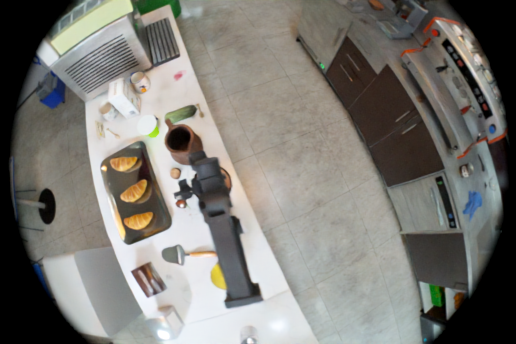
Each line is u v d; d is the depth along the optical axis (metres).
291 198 1.802
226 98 1.980
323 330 1.522
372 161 1.924
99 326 0.681
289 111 1.985
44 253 1.440
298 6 2.396
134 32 0.704
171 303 0.740
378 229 1.775
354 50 1.444
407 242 1.739
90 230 1.599
